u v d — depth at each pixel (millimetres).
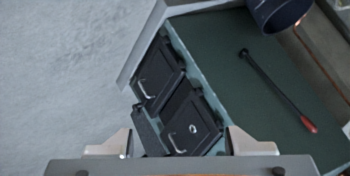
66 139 3031
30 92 2361
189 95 2172
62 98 2570
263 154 238
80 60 2346
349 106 2335
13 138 2669
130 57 2528
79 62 2357
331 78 2392
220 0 2373
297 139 2124
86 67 2429
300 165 222
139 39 2425
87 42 2247
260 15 2150
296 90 2311
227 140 271
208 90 2114
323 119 2266
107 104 2907
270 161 226
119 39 2365
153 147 3017
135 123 3155
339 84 2470
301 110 2243
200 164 225
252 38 2409
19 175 3132
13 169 3008
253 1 2172
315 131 2094
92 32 2200
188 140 2239
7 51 2007
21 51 2054
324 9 2737
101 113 2970
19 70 2162
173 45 2246
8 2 1772
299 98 2286
